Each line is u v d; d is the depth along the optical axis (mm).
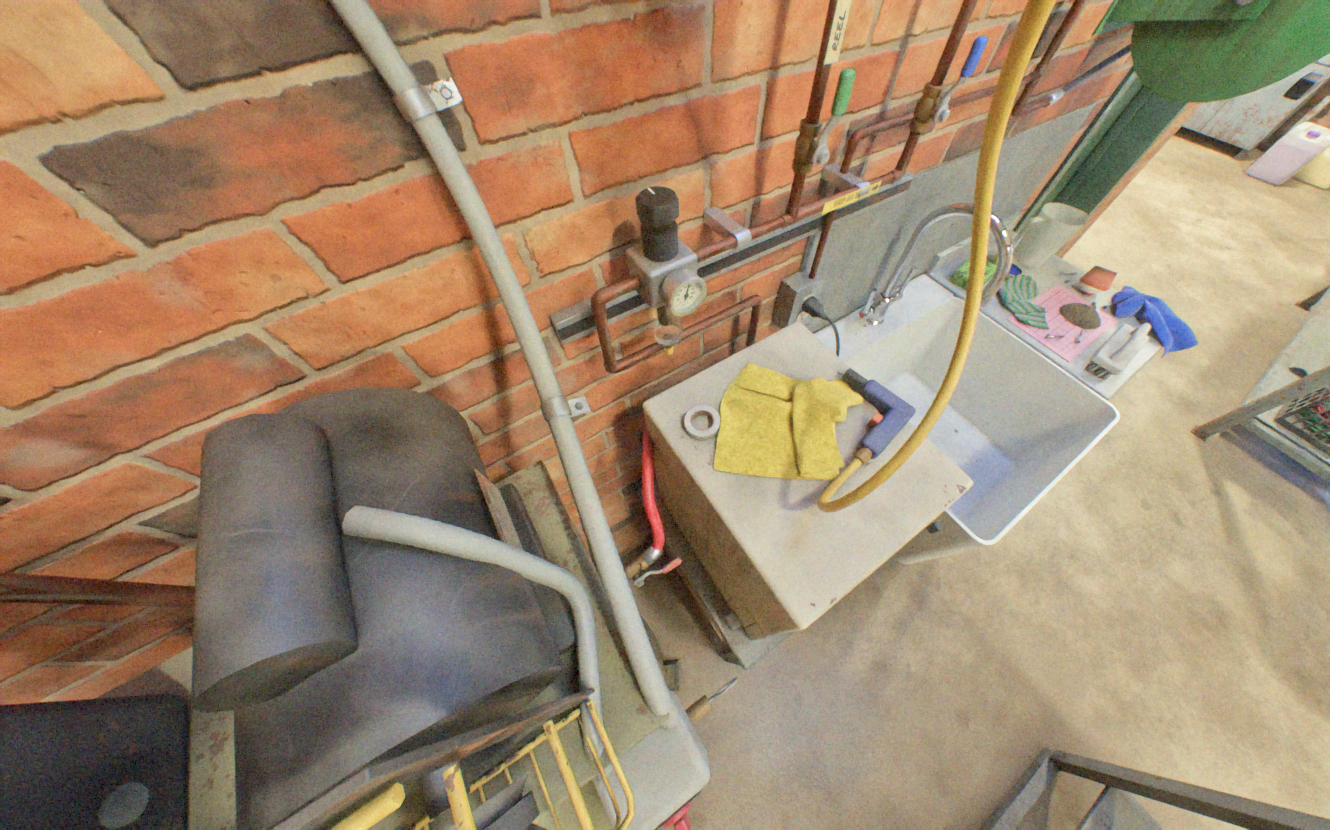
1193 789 810
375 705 175
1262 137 3135
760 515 525
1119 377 928
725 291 689
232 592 159
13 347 261
